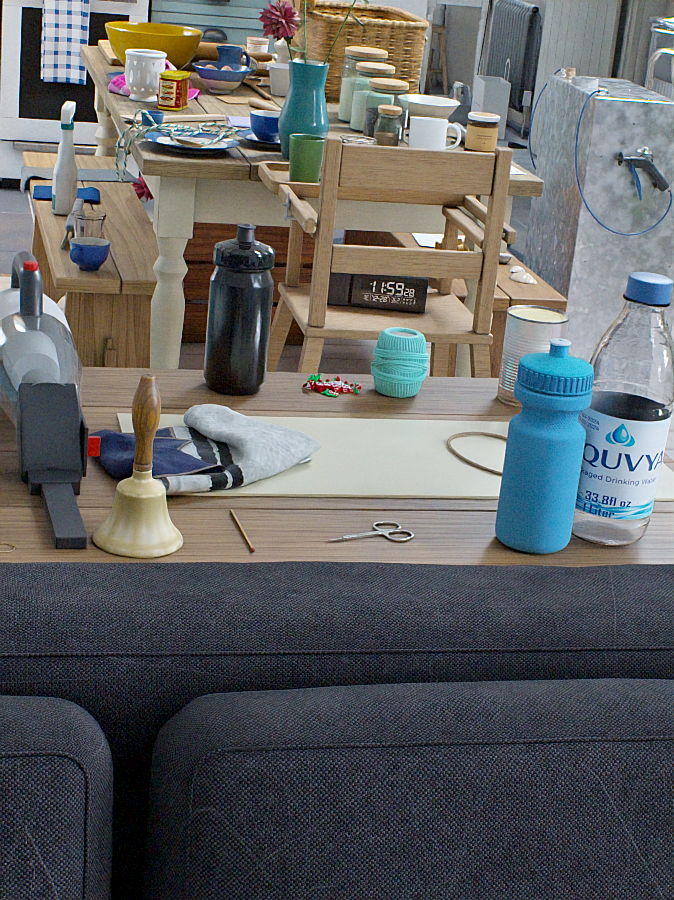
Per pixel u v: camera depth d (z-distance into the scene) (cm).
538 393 154.8
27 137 651.3
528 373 155.1
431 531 163.0
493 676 126.6
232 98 427.4
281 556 153.8
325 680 123.6
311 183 326.3
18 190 661.0
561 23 828.6
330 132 393.9
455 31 1060.7
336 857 112.8
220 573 129.6
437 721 116.1
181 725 115.6
